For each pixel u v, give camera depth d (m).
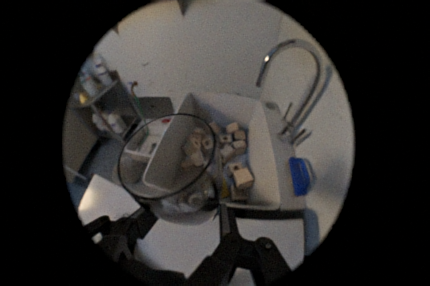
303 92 0.347
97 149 1.451
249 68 0.755
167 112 1.308
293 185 0.286
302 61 0.325
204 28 0.574
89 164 1.275
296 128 0.398
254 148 0.606
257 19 0.461
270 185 0.365
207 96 0.663
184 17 0.518
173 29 0.590
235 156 0.736
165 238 0.180
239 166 0.602
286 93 0.485
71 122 0.862
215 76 0.869
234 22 0.512
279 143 0.416
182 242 0.178
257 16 0.445
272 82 0.662
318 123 0.270
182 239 0.182
